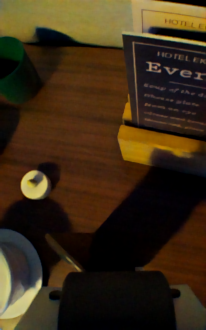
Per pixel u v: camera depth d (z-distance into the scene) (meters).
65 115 0.378
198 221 0.317
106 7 0.332
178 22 0.155
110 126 0.364
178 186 0.331
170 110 0.218
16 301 0.302
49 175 0.359
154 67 0.166
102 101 0.375
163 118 0.237
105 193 0.342
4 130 0.387
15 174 0.367
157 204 0.329
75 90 0.386
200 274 0.301
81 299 0.074
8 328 0.315
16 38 0.435
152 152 0.283
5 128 0.388
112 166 0.350
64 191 0.350
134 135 0.266
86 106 0.377
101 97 0.377
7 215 0.353
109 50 0.396
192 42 0.136
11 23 0.397
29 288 0.318
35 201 0.353
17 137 0.381
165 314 0.070
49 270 0.327
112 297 0.074
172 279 0.304
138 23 0.166
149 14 0.156
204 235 0.311
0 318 0.308
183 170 0.324
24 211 0.351
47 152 0.368
